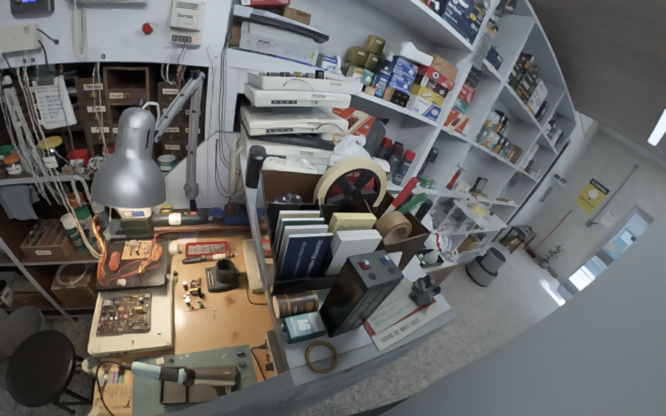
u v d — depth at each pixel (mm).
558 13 570
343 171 277
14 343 548
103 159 523
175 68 592
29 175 408
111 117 476
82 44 296
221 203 779
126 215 560
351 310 193
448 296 2045
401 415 342
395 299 301
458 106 896
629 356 59
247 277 689
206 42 435
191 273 630
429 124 952
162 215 615
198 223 675
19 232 530
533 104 1078
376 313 273
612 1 292
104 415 281
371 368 322
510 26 706
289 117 499
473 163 1604
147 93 484
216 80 514
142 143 357
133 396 336
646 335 57
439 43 776
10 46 183
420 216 801
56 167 452
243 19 484
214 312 564
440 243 832
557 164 2490
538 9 640
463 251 2389
